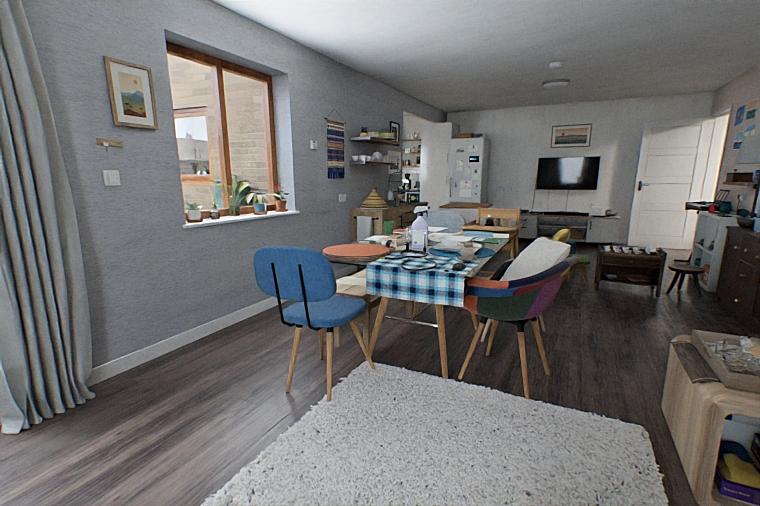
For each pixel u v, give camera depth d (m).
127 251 2.413
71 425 1.937
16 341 1.866
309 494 1.477
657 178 6.300
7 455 1.743
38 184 1.889
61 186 2.003
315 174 4.049
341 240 4.621
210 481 1.573
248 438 1.823
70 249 2.048
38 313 1.928
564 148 6.946
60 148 2.005
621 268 4.295
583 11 2.997
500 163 7.466
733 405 1.340
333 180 4.357
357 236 4.676
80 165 2.153
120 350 2.431
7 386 1.830
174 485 1.557
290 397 2.152
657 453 1.734
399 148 5.870
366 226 4.594
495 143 7.440
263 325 3.180
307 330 3.074
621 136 6.550
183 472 1.622
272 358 2.608
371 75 4.824
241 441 1.803
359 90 4.687
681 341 1.799
